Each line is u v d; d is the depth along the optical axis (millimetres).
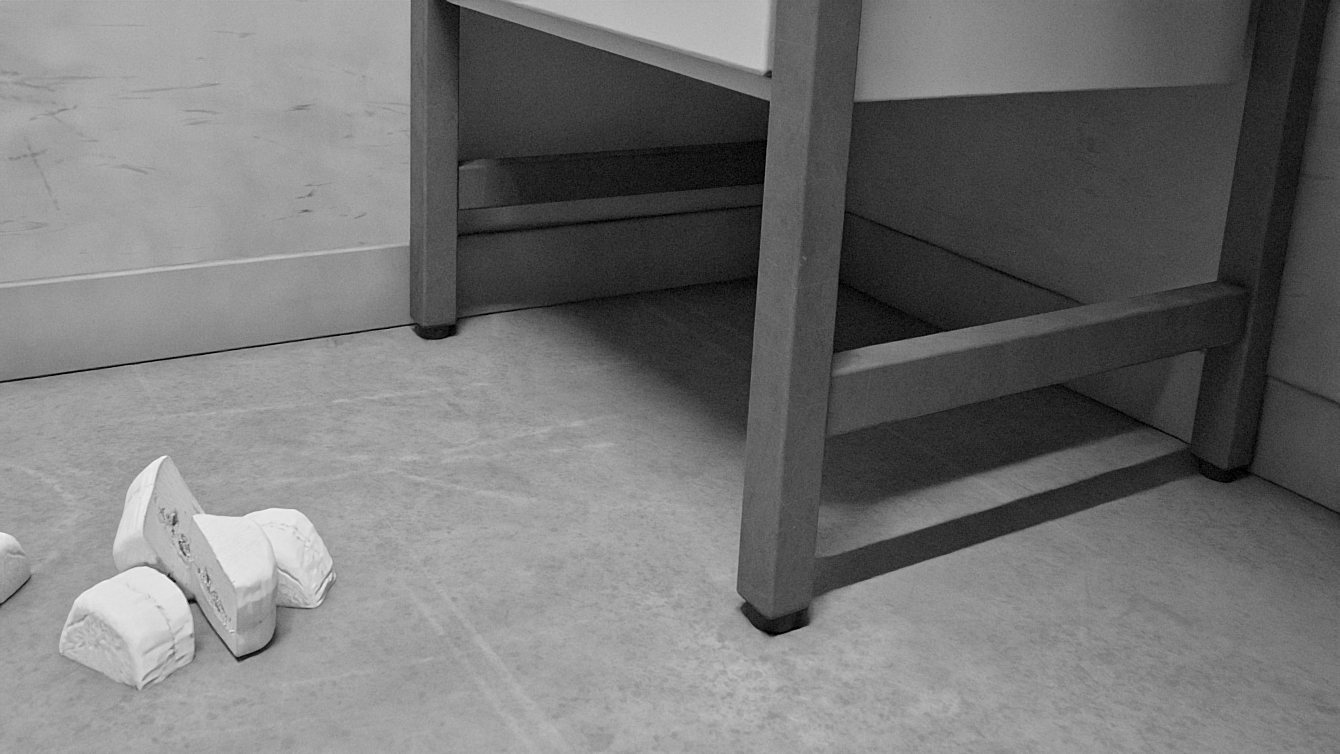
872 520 1029
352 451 1080
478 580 902
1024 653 864
